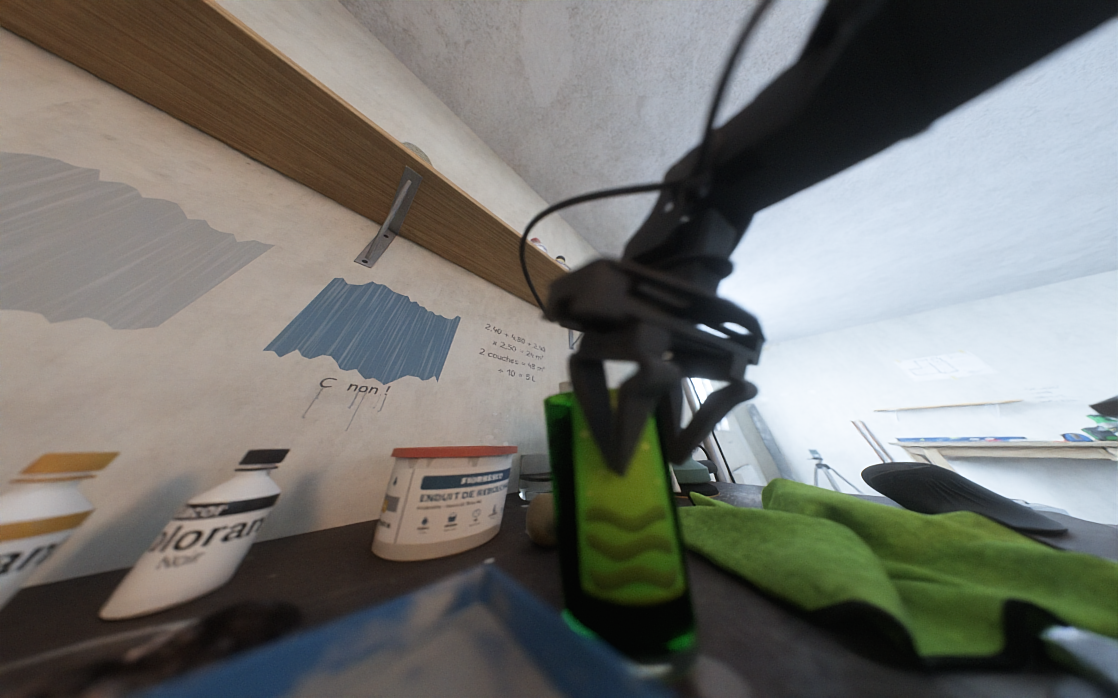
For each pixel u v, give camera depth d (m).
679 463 0.125
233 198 0.299
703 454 1.294
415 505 0.184
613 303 0.074
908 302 2.116
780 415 2.671
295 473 0.241
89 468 0.132
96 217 0.220
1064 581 0.103
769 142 0.088
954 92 0.070
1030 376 1.787
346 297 0.344
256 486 0.160
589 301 0.071
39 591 0.138
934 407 1.985
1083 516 1.487
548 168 1.044
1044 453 1.412
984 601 0.097
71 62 0.248
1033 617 0.091
